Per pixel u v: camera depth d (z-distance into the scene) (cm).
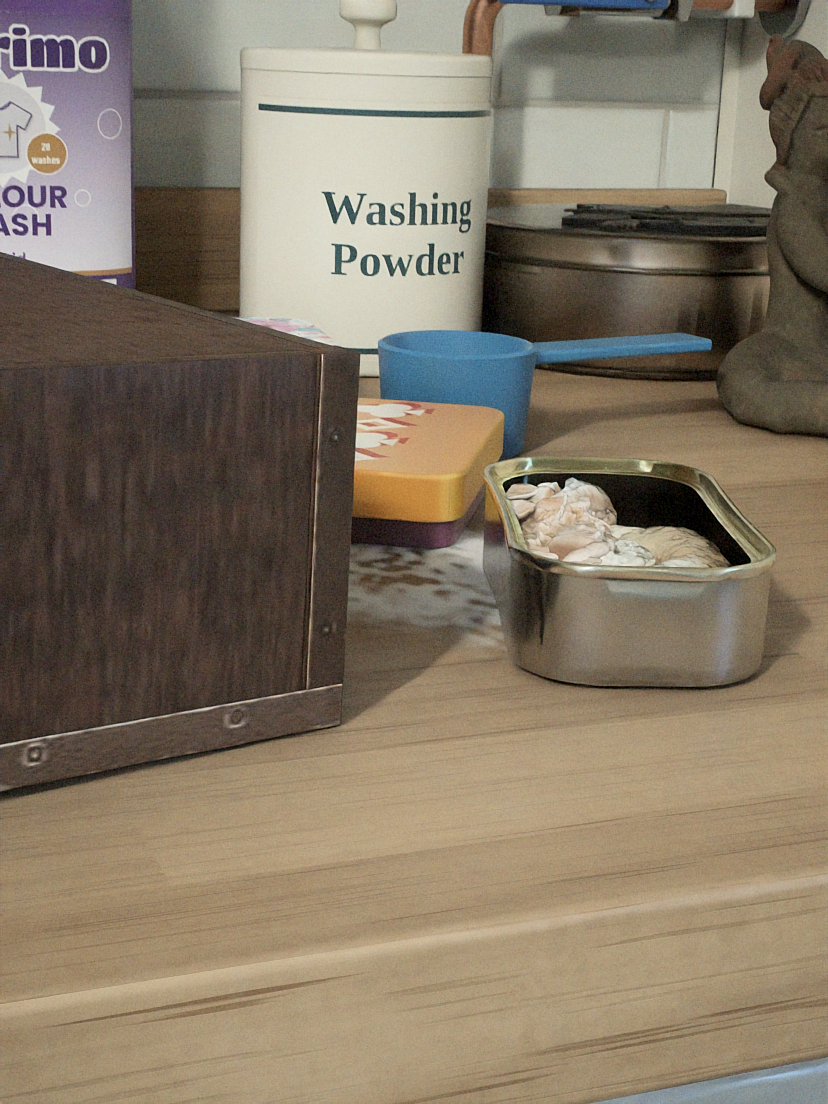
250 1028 27.7
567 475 48.5
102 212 73.0
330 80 70.8
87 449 31.8
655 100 97.3
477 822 32.5
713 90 98.4
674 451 62.7
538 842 31.8
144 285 88.3
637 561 41.8
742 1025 31.3
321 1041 28.3
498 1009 29.3
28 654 32.2
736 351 69.8
